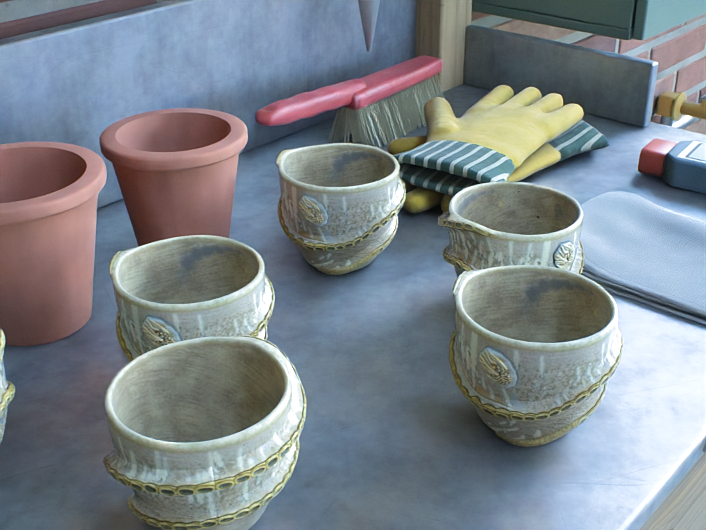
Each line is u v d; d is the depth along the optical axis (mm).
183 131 764
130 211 725
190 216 710
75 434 563
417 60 1031
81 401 592
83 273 645
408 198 817
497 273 577
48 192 679
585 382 519
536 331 593
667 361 628
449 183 802
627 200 807
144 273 609
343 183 773
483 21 1272
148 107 848
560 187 879
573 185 883
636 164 927
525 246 617
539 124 885
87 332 663
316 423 572
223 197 722
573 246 633
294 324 671
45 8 781
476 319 580
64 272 627
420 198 816
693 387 602
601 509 505
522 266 579
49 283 623
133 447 441
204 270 626
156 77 845
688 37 1809
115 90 816
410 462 540
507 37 1086
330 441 557
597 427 567
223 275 624
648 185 882
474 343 524
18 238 594
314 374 617
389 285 719
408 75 988
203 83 888
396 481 526
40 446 553
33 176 676
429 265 747
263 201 854
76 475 531
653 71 987
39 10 777
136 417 498
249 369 509
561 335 586
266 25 926
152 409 508
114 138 709
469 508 507
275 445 453
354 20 1021
